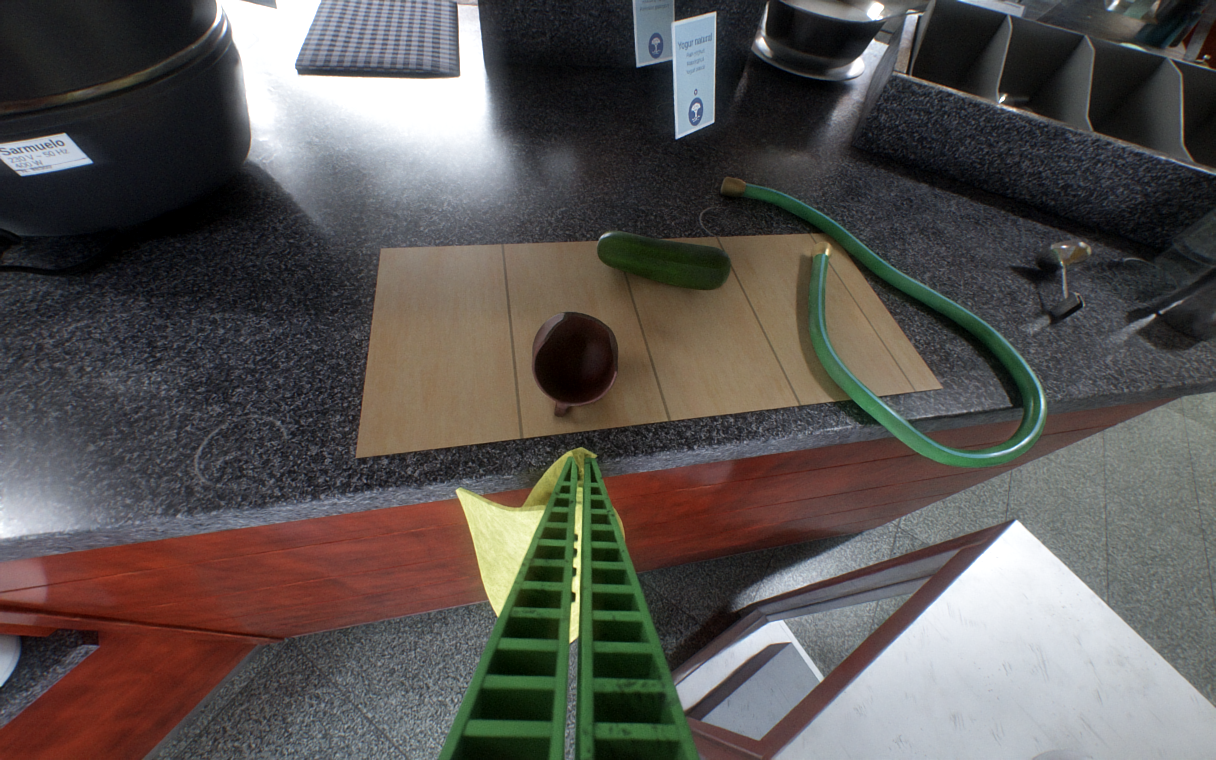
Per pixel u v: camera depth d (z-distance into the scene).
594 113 0.702
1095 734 0.385
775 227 0.584
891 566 0.632
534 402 0.394
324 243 0.477
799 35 0.804
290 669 0.986
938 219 0.638
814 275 0.510
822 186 0.654
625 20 0.747
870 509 0.989
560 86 0.740
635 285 0.492
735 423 0.407
